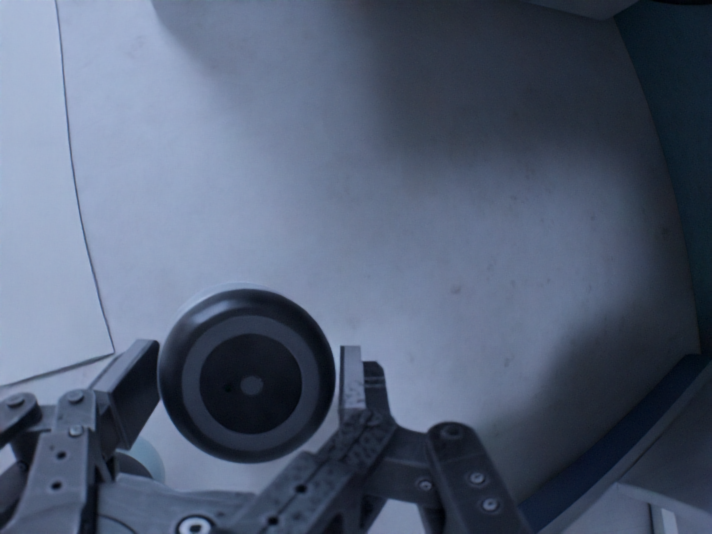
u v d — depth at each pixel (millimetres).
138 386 120
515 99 275
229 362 118
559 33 313
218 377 117
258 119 201
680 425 190
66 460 67
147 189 177
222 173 192
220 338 117
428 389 224
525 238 263
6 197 147
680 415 199
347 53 225
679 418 197
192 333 115
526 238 263
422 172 236
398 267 224
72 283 157
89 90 168
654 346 323
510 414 245
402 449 94
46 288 152
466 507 69
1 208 145
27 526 50
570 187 288
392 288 221
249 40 203
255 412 120
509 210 260
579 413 272
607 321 293
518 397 249
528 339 256
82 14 167
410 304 224
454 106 251
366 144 224
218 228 189
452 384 230
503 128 266
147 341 133
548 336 264
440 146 243
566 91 303
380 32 236
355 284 213
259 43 205
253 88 202
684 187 365
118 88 174
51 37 158
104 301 165
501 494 72
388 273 221
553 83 297
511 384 247
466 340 236
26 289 148
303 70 214
